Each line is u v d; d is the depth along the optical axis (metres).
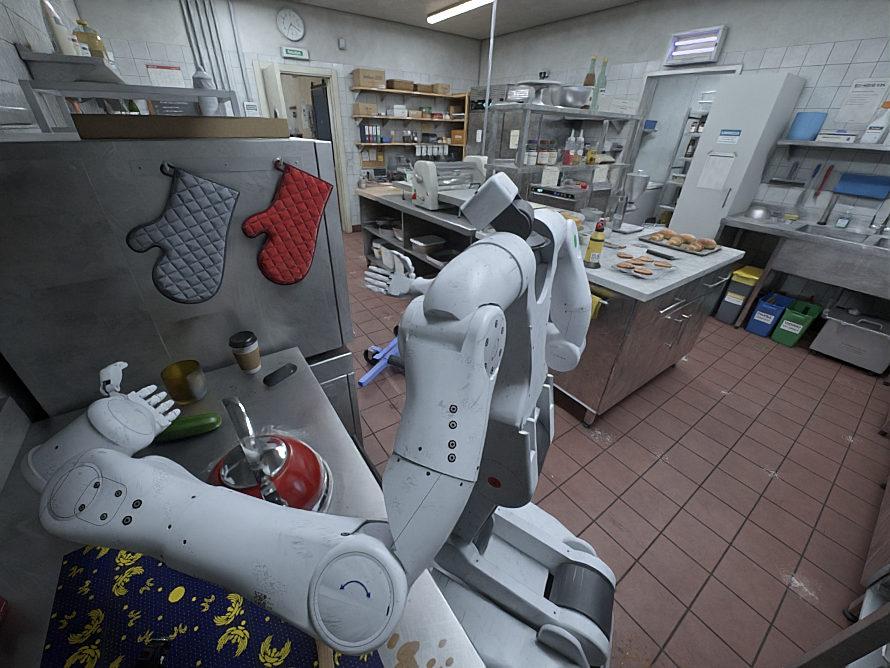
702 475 1.705
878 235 2.562
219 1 3.511
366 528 0.347
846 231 2.658
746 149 2.760
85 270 0.691
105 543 0.317
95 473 0.333
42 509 0.320
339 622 0.281
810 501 1.588
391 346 2.356
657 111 5.209
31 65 1.410
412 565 0.302
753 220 2.883
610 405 1.880
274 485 0.509
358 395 2.155
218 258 0.794
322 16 4.057
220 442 0.705
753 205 3.202
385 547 0.303
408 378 0.364
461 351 0.346
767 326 2.884
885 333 2.354
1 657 0.404
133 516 0.321
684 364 2.545
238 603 0.463
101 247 0.690
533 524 1.095
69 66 1.472
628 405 2.141
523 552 1.032
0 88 1.105
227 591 0.475
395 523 0.303
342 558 0.296
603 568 0.911
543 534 0.983
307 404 0.810
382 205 3.896
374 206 3.847
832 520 1.506
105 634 0.427
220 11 3.549
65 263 0.669
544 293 0.594
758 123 2.658
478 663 0.420
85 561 0.499
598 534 1.441
